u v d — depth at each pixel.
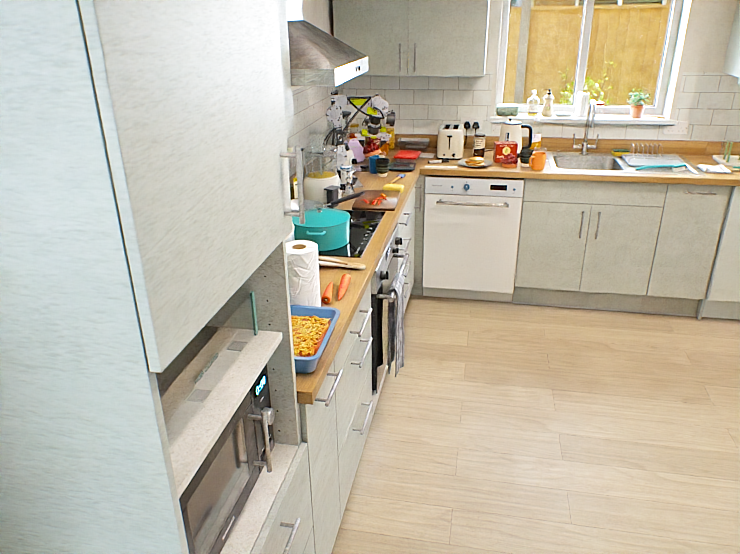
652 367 3.267
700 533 2.240
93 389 0.863
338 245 2.437
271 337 1.436
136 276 0.770
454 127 3.963
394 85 4.096
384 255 2.540
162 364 0.829
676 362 3.309
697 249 3.556
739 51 3.439
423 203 3.793
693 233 3.524
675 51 3.812
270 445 1.524
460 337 3.593
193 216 0.889
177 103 0.822
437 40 3.631
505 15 3.945
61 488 0.965
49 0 0.644
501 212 3.688
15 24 0.663
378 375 2.600
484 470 2.561
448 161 3.790
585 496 2.417
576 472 2.542
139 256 0.757
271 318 1.448
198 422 1.144
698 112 3.797
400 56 3.670
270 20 1.139
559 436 2.755
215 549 1.236
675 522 2.289
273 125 1.193
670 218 3.515
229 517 1.299
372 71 3.778
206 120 0.909
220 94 0.950
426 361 3.355
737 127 3.788
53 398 0.886
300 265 1.829
